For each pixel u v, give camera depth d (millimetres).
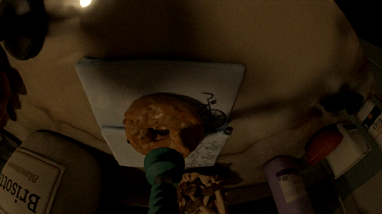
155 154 94
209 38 111
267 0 82
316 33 93
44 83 126
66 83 131
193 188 232
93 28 97
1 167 214
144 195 356
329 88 144
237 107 166
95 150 225
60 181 140
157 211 52
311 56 114
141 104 119
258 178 374
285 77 136
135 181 326
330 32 87
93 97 136
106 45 109
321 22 83
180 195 247
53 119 170
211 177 230
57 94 140
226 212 235
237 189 415
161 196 61
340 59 107
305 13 82
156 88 132
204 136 174
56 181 134
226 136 172
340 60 108
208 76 125
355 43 83
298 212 161
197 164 231
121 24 98
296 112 177
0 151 185
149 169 84
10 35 57
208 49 118
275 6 85
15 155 122
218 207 230
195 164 230
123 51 115
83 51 110
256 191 411
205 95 141
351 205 281
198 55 122
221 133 172
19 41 71
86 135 196
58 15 80
